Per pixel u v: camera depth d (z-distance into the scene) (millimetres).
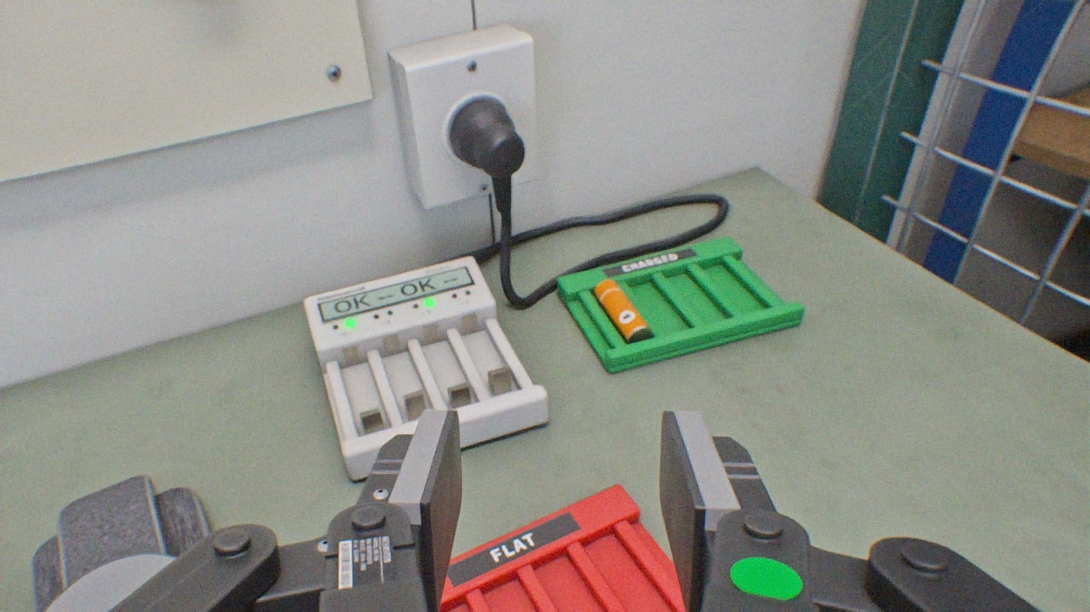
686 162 567
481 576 319
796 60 552
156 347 479
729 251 483
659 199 551
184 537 349
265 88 412
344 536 112
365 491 133
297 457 397
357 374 426
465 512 361
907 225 577
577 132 516
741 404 399
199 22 383
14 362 461
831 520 342
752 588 98
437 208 508
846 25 551
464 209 517
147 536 333
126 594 299
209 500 381
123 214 435
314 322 434
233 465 397
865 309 449
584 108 508
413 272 459
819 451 372
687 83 528
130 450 412
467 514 360
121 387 452
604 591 312
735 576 100
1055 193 759
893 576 100
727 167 584
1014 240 780
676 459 135
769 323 434
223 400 436
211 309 489
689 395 407
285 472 390
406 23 434
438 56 418
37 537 373
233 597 103
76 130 390
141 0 369
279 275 493
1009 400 387
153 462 404
